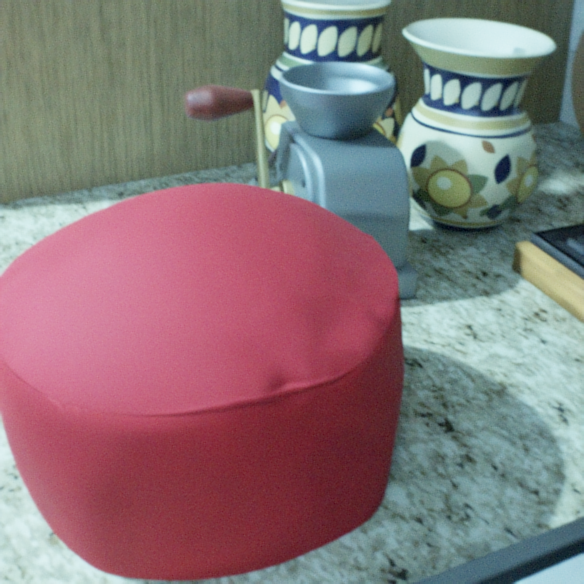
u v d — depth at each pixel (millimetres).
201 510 325
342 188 507
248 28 688
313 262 347
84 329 311
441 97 586
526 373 484
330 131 524
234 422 305
